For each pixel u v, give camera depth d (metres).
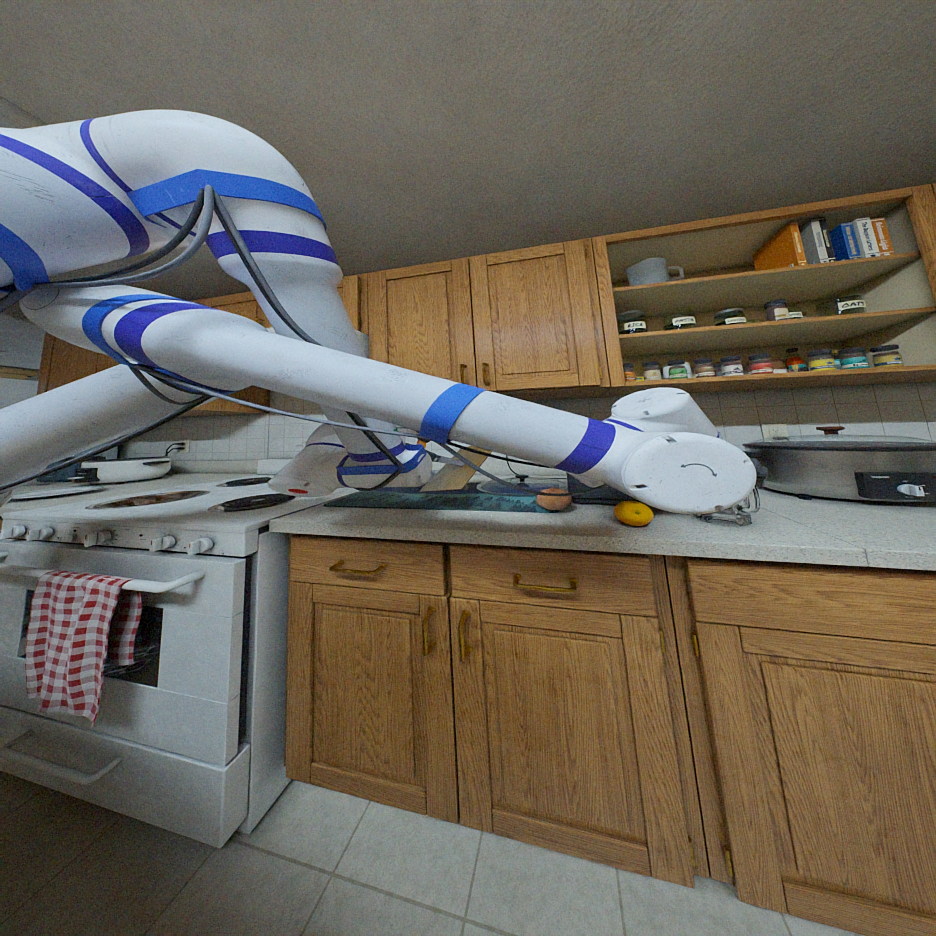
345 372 0.245
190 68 0.589
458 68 0.601
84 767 0.559
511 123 0.712
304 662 0.578
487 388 0.863
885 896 0.375
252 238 0.261
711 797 0.435
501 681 0.499
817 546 0.407
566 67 0.604
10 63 0.574
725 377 0.750
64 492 0.976
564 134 0.742
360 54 0.575
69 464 0.398
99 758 0.553
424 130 0.723
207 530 0.580
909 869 0.370
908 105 0.695
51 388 1.302
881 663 0.397
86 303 0.238
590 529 0.499
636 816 0.441
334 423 0.264
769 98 0.672
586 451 0.236
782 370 0.819
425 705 0.519
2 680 0.633
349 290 1.013
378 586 0.564
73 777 0.514
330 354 0.258
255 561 0.585
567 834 0.451
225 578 0.541
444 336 0.915
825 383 0.861
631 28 0.548
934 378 0.816
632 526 0.508
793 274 0.795
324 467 0.468
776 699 0.418
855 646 0.405
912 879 0.369
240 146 0.234
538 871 0.476
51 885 0.476
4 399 1.266
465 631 0.519
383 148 0.766
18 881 0.481
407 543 0.563
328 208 0.964
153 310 0.242
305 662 0.578
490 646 0.514
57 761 0.574
